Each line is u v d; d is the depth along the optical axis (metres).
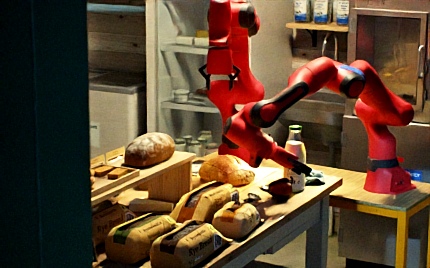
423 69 4.868
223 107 4.490
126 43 6.384
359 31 5.060
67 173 1.441
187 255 3.050
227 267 3.364
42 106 1.372
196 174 4.119
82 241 1.494
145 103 5.849
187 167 3.718
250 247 3.389
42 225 1.402
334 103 5.403
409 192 4.176
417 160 4.951
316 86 3.796
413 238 5.042
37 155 1.375
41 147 1.380
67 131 1.430
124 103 5.734
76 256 1.485
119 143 5.805
